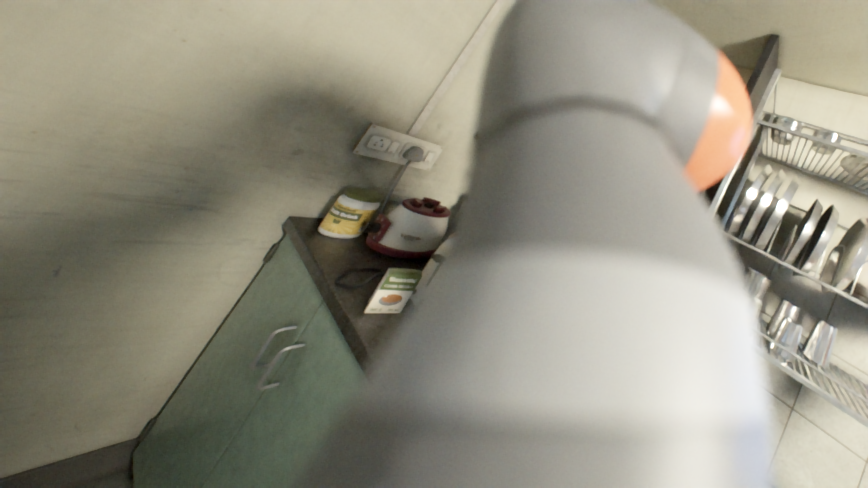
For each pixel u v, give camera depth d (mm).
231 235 771
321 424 570
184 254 719
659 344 64
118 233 636
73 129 559
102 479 732
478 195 93
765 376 829
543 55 121
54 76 529
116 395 711
